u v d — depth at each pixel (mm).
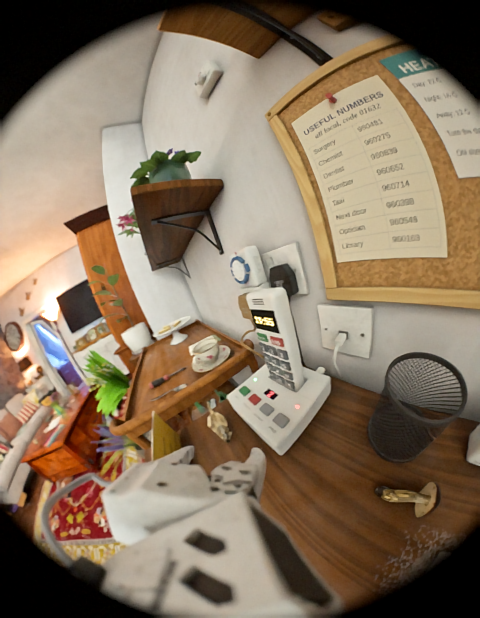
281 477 108
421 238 71
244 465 56
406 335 123
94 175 679
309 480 95
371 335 160
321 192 128
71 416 583
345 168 93
